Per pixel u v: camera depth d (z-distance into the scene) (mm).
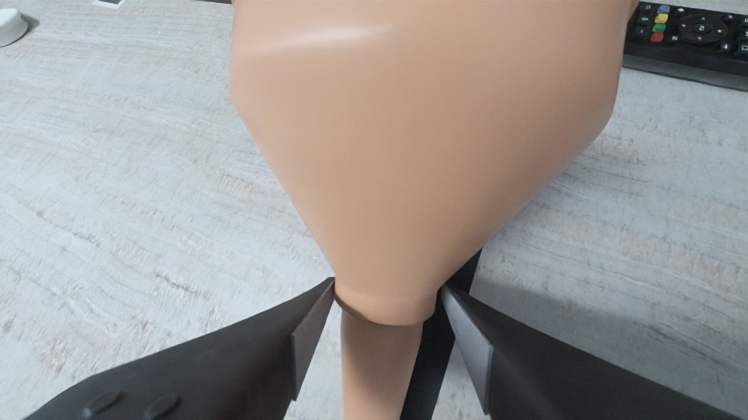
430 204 61
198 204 198
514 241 153
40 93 287
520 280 145
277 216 184
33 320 185
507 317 77
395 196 60
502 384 56
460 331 86
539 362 54
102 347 170
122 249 195
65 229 211
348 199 65
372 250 74
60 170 237
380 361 94
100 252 197
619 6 50
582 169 161
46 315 185
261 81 55
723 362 119
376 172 57
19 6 376
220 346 58
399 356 95
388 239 70
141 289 180
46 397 164
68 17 339
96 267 193
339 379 142
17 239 215
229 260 178
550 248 148
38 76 300
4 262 209
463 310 84
